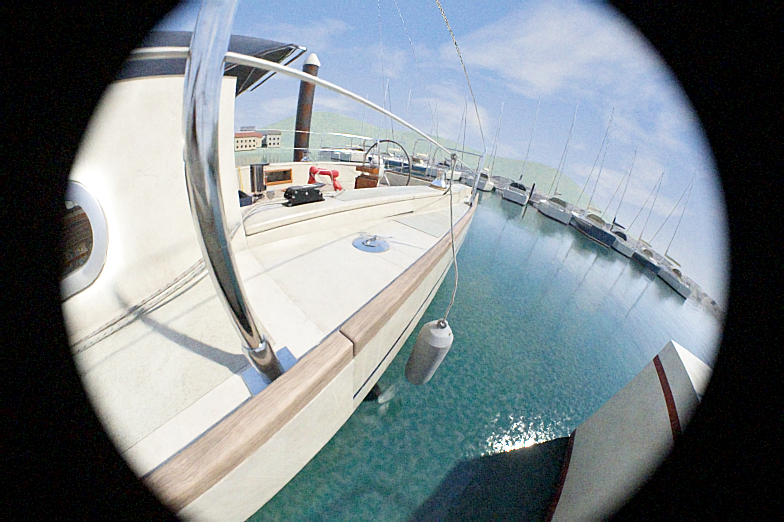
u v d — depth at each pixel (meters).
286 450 0.169
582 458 0.440
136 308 0.159
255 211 0.518
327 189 2.466
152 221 0.202
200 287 0.278
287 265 0.413
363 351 0.281
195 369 0.155
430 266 0.474
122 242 0.145
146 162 0.156
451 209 0.592
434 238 0.777
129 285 0.166
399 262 0.534
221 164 0.309
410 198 1.064
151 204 0.192
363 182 2.372
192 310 0.229
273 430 0.129
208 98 0.053
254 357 0.150
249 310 0.138
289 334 0.260
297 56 0.773
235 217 0.383
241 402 0.151
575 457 0.503
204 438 0.078
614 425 0.387
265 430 0.118
